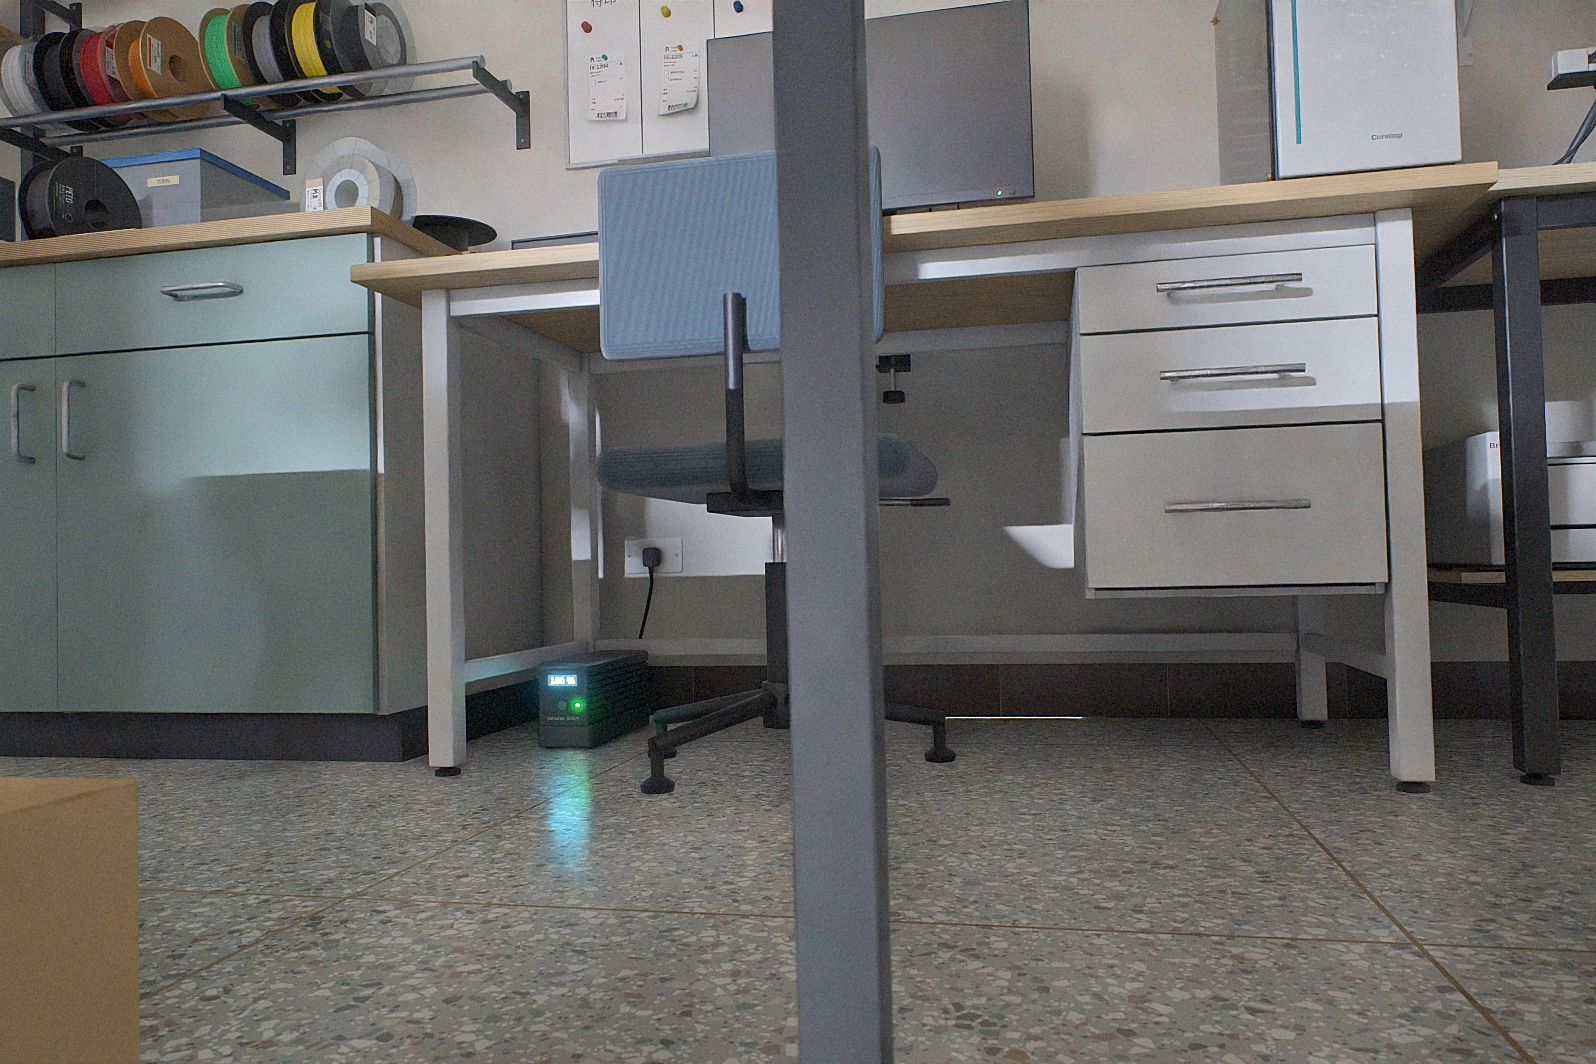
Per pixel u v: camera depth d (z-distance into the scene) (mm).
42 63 2313
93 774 1716
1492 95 1931
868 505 443
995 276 1495
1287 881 1004
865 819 437
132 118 2381
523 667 1867
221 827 1329
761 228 1419
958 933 887
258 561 1752
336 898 1025
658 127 2242
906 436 2132
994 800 1371
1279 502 1348
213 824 1346
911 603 2123
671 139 2235
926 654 2115
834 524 442
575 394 2148
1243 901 950
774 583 1617
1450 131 1345
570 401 2150
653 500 2237
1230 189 1343
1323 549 1377
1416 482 1357
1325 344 1382
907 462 1417
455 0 2354
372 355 1731
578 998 772
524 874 1090
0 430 1861
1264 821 1229
